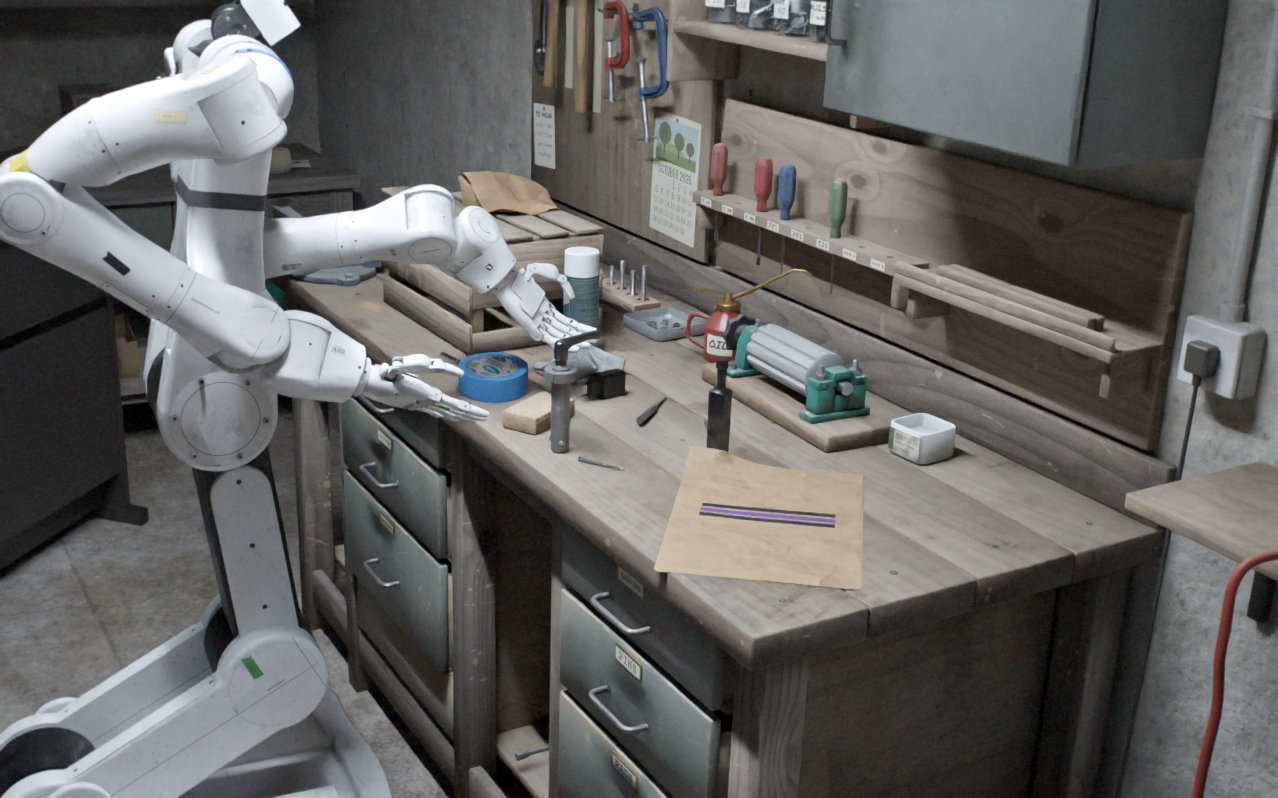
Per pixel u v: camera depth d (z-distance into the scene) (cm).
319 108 482.7
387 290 284.1
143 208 410.6
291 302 318.9
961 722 203.1
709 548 186.1
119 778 208.0
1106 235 197.1
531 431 221.7
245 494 206.0
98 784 206.9
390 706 313.2
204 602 354.2
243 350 180.0
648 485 205.2
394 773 290.0
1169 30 174.5
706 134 277.0
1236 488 174.4
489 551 253.7
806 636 169.0
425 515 259.4
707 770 183.8
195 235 193.2
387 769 291.2
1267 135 174.4
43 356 352.9
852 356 248.7
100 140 166.6
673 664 187.5
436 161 402.3
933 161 224.8
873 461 216.7
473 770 265.3
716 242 285.4
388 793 229.3
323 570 339.3
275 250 219.5
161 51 453.8
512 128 357.8
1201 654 196.0
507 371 242.4
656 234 298.2
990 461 218.4
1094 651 202.3
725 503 200.0
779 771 177.9
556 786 229.8
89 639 335.6
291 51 473.9
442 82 391.2
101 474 381.5
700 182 281.1
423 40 398.5
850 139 241.5
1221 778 196.0
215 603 224.6
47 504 361.2
